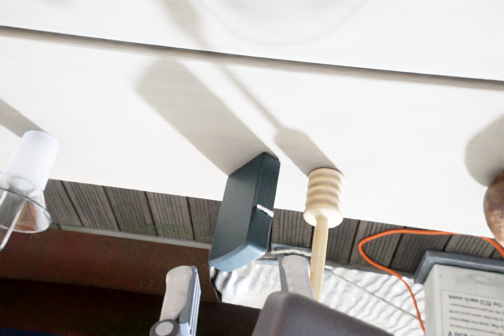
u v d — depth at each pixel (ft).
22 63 0.922
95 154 1.094
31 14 0.839
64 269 10.965
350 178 1.027
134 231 7.460
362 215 1.118
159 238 7.511
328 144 0.960
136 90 0.929
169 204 6.780
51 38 0.875
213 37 0.815
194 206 6.721
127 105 0.963
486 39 0.748
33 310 9.314
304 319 0.337
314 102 0.885
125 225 7.366
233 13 0.775
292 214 6.519
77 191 6.865
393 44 0.775
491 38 0.746
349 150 0.965
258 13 0.769
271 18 0.772
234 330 9.349
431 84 0.822
